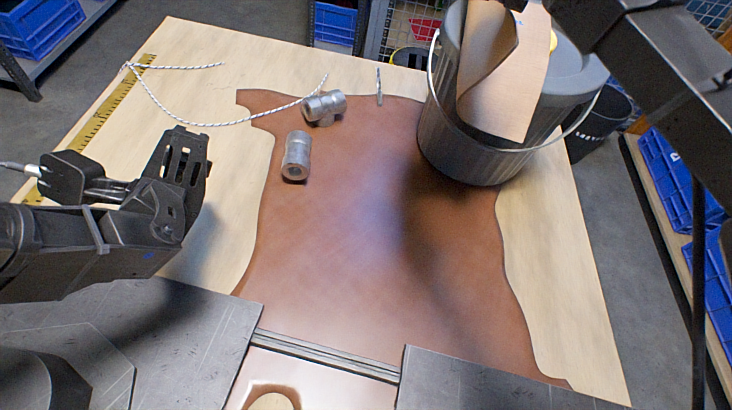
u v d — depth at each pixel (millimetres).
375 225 628
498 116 489
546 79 504
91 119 670
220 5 2437
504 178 685
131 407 419
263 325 511
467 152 626
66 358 429
